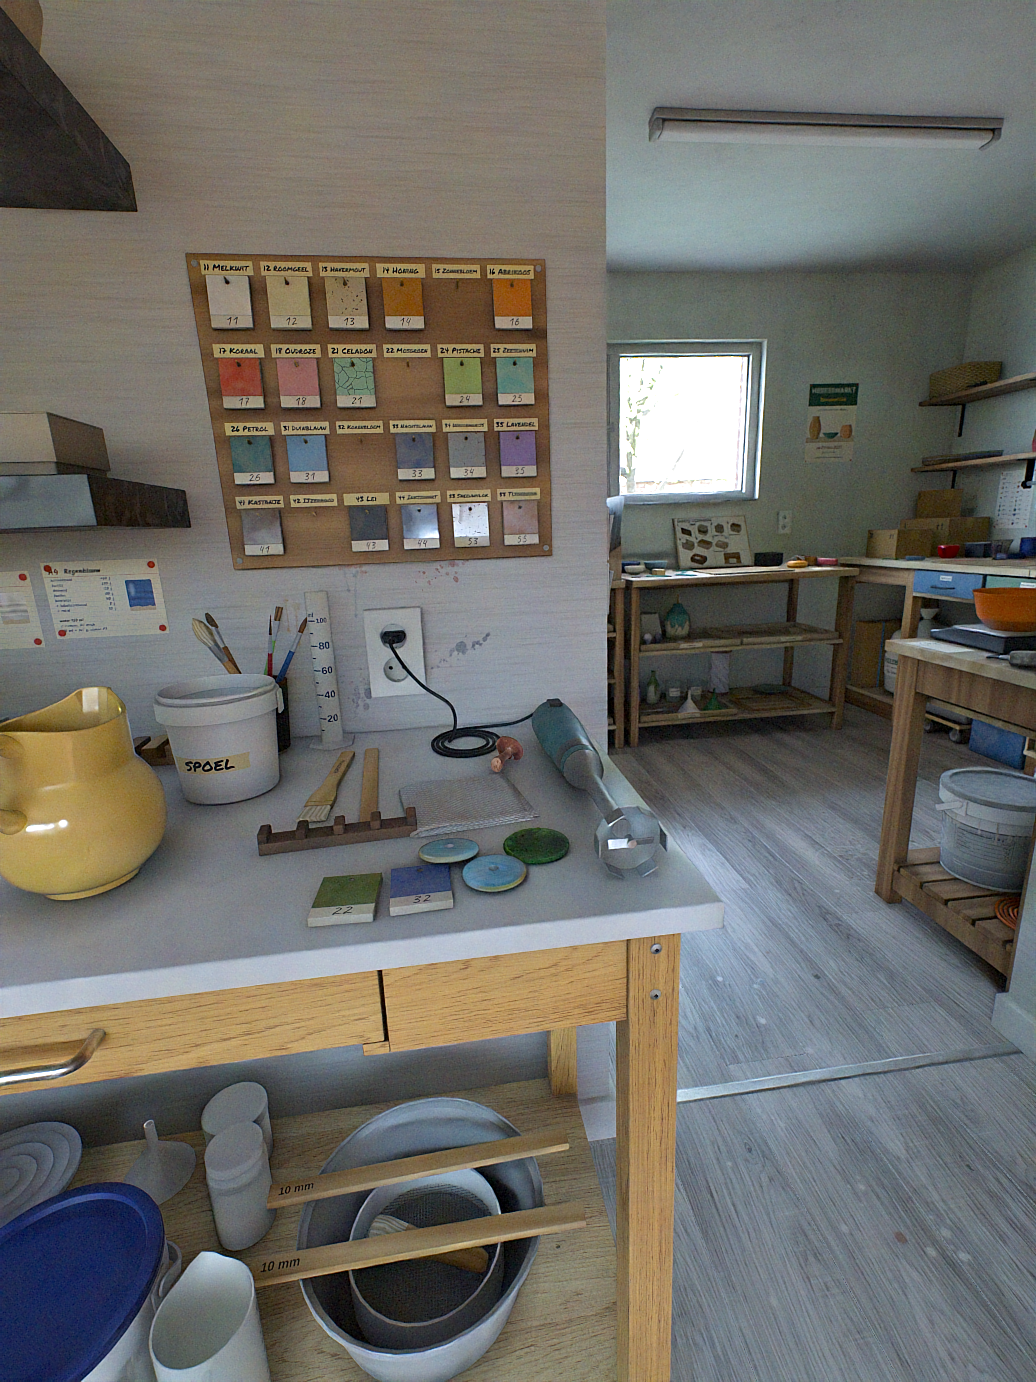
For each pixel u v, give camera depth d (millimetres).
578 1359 760
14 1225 745
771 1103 1302
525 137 829
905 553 3549
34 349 813
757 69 1891
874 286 3532
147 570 893
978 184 2619
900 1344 925
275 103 786
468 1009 536
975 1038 1445
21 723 559
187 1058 509
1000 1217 1084
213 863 598
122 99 765
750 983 1636
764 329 3507
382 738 940
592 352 903
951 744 3248
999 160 2448
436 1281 823
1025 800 1707
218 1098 1014
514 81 813
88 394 833
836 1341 930
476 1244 775
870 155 2368
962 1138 1219
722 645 3323
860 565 3719
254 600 922
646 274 3359
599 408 923
